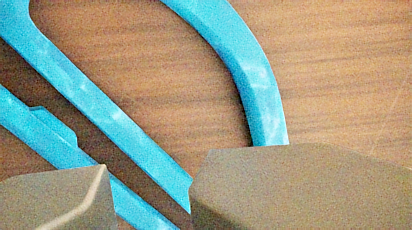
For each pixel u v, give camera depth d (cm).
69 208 11.3
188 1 18.1
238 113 19.5
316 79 19.7
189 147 19.5
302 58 19.5
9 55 18.2
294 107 19.7
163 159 18.9
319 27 19.4
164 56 18.9
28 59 17.8
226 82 19.3
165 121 19.2
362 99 20.0
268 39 19.2
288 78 19.5
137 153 18.7
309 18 19.3
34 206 11.7
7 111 17.9
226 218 10.3
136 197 19.0
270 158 12.8
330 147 13.1
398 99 20.2
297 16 19.2
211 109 19.3
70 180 12.9
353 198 10.3
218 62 19.1
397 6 19.6
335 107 19.9
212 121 19.4
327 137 20.0
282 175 11.7
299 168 12.0
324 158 12.4
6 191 12.7
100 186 12.9
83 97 18.2
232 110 19.4
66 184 12.7
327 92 19.8
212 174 12.1
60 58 18.0
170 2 18.1
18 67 18.3
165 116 19.2
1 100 17.8
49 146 18.3
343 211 9.9
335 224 9.6
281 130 19.2
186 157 19.5
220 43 18.5
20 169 18.8
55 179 13.1
